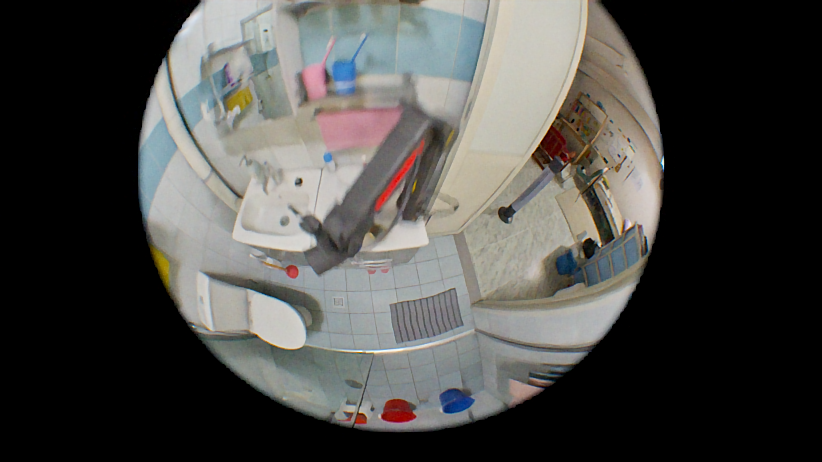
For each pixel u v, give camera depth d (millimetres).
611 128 1034
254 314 364
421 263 1170
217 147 440
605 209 1028
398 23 318
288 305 526
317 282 966
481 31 333
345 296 929
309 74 319
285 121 493
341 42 336
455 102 561
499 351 378
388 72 443
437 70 454
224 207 624
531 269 1036
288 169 691
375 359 558
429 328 778
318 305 830
